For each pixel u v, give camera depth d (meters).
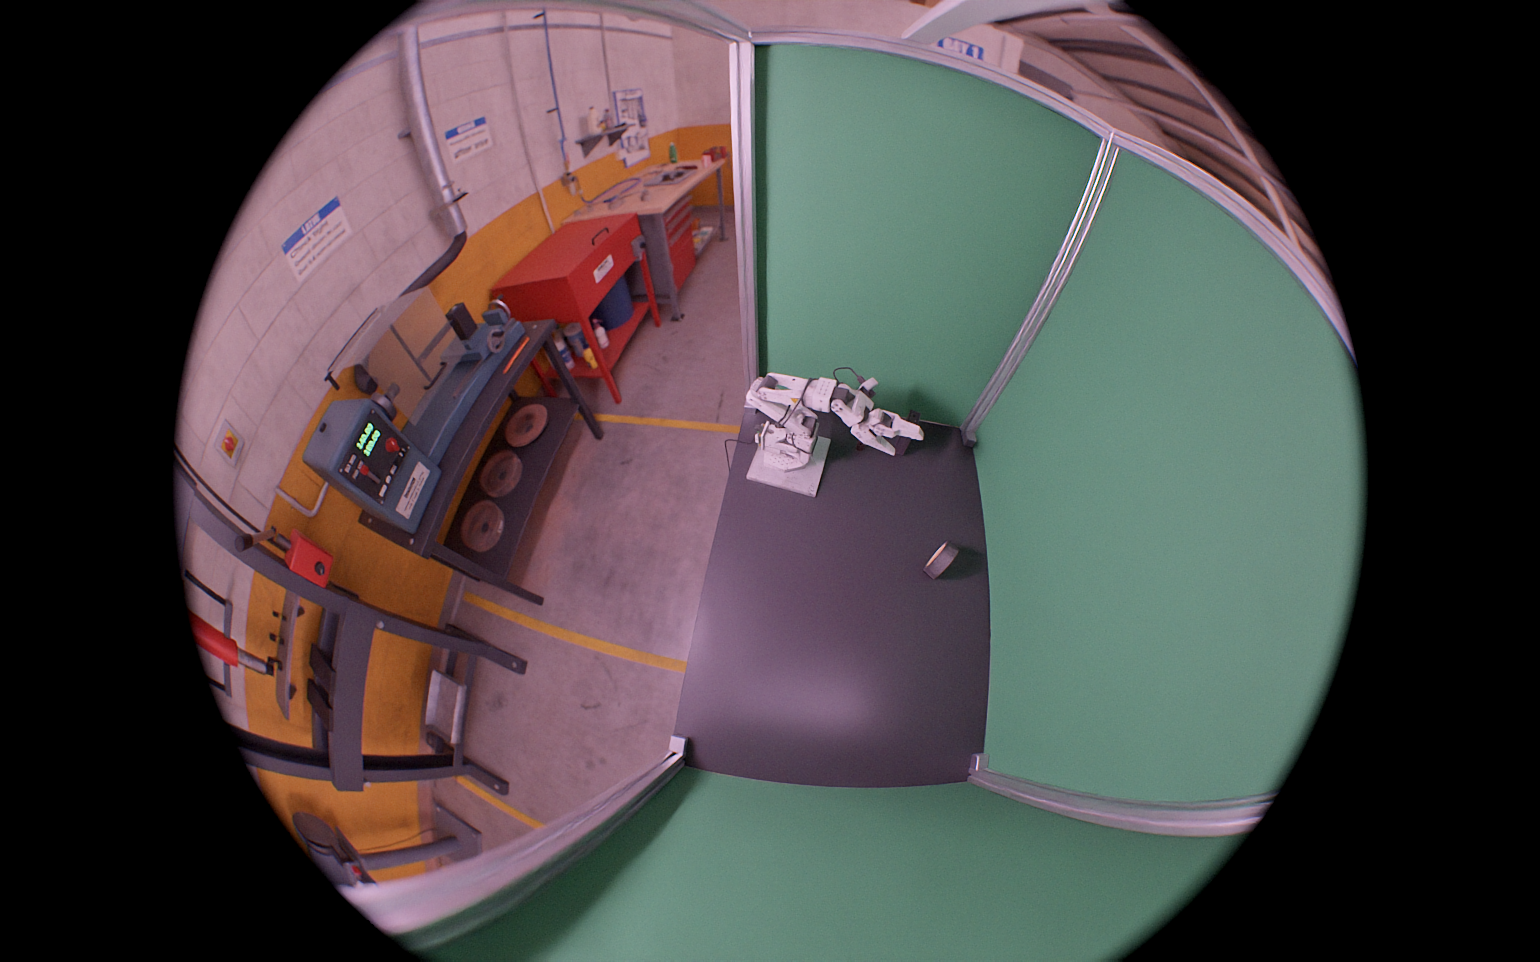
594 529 1.658
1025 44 2.122
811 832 0.300
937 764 0.501
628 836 0.220
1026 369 0.614
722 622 0.653
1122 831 0.115
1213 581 0.164
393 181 0.513
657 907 0.120
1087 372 0.423
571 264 1.347
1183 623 0.193
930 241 0.498
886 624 0.649
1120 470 0.348
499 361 1.127
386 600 0.935
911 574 0.699
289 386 0.400
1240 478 0.141
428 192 0.729
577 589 1.504
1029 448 0.598
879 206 0.465
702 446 1.903
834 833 0.298
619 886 0.134
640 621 1.447
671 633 1.427
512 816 0.888
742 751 0.530
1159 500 0.269
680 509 1.720
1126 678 0.255
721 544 0.732
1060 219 0.374
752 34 0.220
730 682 0.596
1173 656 0.193
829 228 0.519
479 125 0.753
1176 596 0.215
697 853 0.220
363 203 0.431
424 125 0.422
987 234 0.453
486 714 1.145
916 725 0.546
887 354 0.740
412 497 0.750
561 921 0.070
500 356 1.126
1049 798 0.263
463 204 0.963
